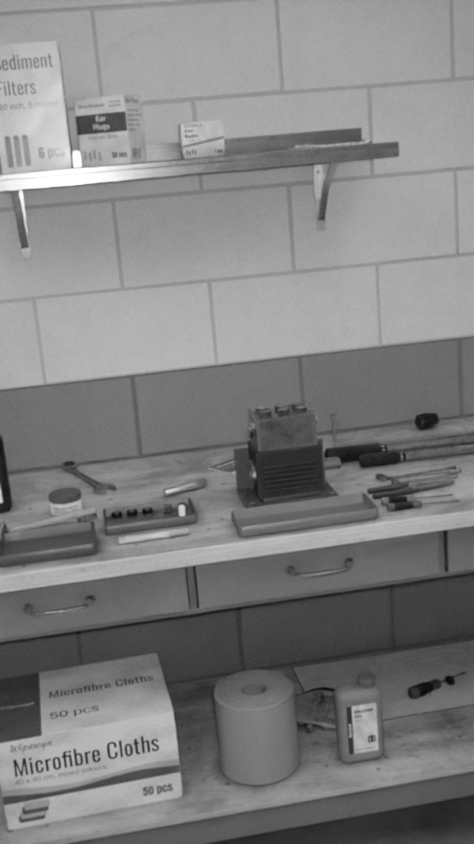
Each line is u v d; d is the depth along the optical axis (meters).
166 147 2.570
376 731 2.435
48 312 2.623
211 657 2.932
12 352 2.632
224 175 2.616
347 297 2.746
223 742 2.407
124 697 2.399
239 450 2.380
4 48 2.218
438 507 2.208
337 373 2.792
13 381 2.650
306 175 2.650
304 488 2.302
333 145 2.371
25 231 2.527
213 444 2.781
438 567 2.258
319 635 2.973
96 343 2.662
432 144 2.685
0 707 2.401
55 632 2.159
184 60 2.532
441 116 2.672
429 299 2.786
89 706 2.372
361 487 2.374
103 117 2.314
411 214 2.721
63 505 2.339
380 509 2.224
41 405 2.677
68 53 2.483
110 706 2.365
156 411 2.732
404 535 2.164
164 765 2.347
